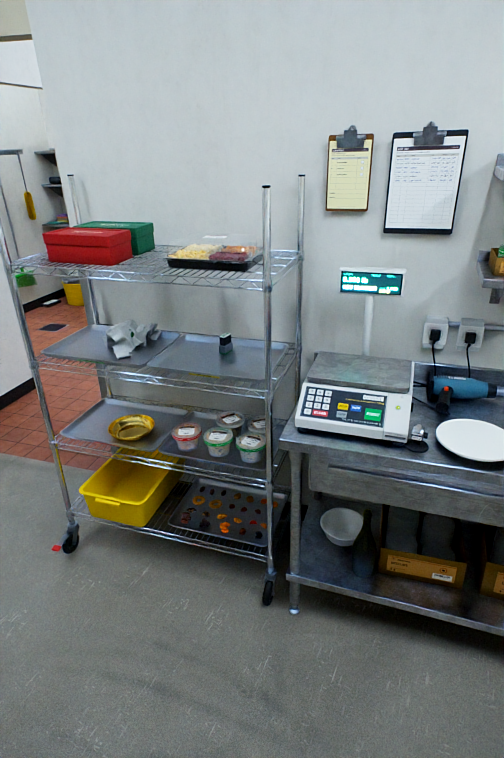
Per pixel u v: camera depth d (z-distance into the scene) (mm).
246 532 2094
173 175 1922
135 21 1735
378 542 2032
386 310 1883
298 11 1572
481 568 1819
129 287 2206
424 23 1487
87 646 1891
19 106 5285
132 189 2001
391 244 1776
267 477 1797
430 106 1567
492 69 1483
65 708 1694
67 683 1769
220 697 1707
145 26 1731
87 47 1823
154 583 2144
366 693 1709
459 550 1900
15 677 1796
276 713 1657
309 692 1715
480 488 1445
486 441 1503
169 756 1556
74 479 2821
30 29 1865
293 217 1844
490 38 1456
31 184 5545
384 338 1933
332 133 1685
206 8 1649
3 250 1734
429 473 1471
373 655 1829
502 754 1547
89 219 2123
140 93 1831
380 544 1864
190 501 2283
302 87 1655
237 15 1629
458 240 1703
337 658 1821
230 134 1791
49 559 2287
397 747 1564
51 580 2178
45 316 5525
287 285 1966
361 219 1772
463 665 1793
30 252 5637
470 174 1610
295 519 1771
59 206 5998
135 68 1800
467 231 1682
